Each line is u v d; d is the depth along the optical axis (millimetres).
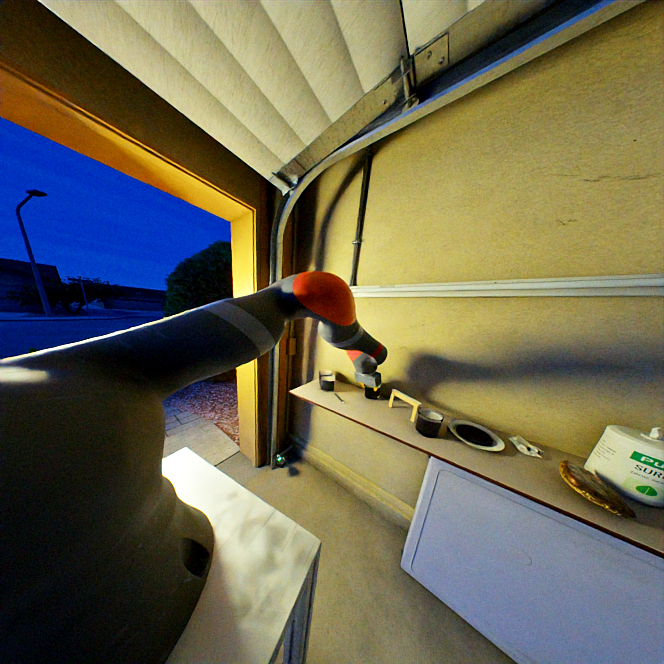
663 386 434
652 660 425
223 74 395
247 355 246
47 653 132
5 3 336
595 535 478
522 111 493
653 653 425
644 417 456
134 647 170
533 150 492
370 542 826
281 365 1122
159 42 348
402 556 764
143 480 150
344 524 891
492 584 585
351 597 661
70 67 397
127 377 188
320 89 428
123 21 323
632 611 443
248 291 928
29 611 112
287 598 233
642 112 397
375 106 466
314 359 1097
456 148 581
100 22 322
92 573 137
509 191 529
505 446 551
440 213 631
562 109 455
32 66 366
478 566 606
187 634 203
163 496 195
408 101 446
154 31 335
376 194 744
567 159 463
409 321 746
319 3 315
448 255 636
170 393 241
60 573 115
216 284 1960
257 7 316
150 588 186
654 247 413
